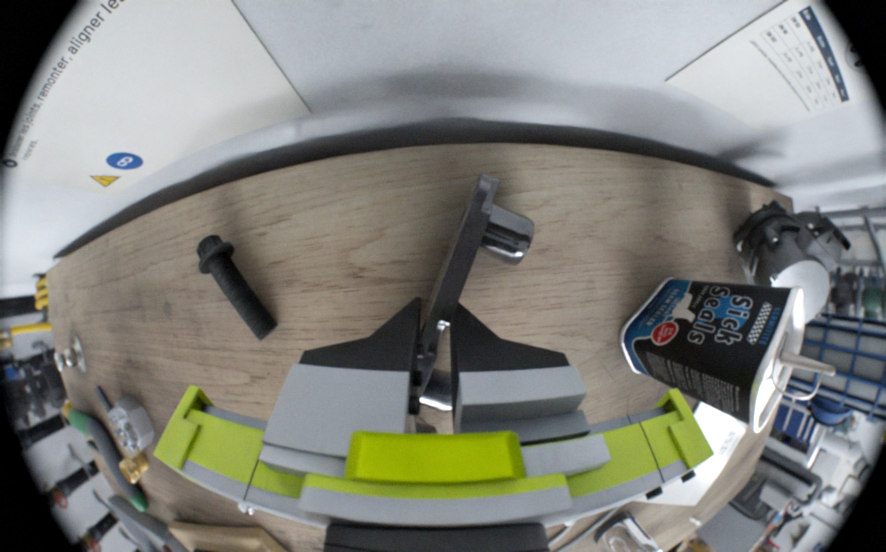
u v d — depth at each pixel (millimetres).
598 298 161
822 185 145
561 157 155
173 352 133
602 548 156
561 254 157
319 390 67
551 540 169
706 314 108
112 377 122
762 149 130
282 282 142
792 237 97
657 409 76
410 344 91
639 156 161
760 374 58
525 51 90
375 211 146
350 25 67
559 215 156
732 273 178
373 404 65
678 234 167
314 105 113
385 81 107
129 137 63
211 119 90
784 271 96
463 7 65
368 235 146
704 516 212
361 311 147
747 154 152
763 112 79
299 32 62
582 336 161
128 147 69
